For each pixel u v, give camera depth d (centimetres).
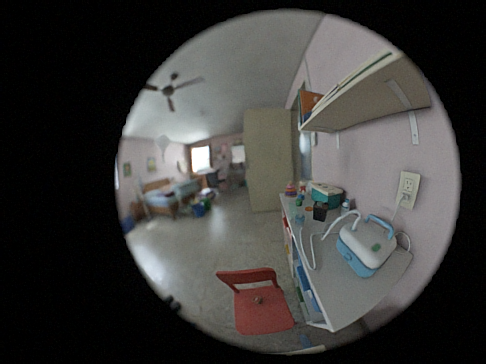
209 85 72.7
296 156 179.9
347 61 20.1
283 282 56.0
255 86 112.1
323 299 10.3
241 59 48.7
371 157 31.6
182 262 44.1
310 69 55.3
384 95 10.7
